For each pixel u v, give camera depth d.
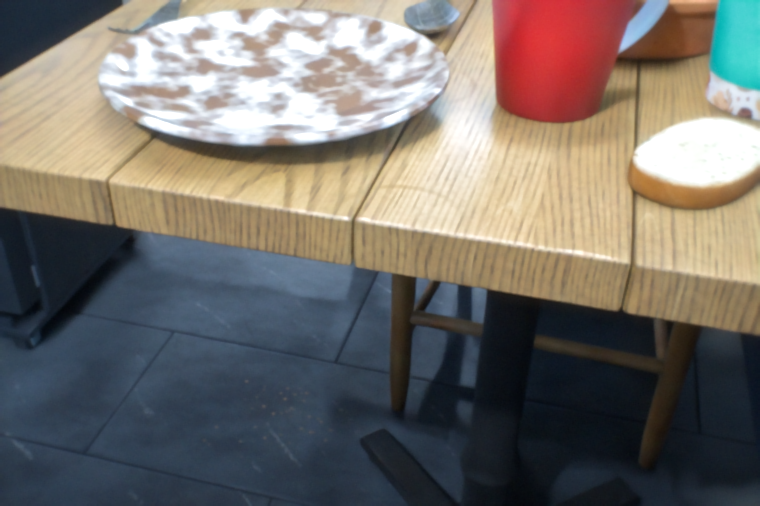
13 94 0.515
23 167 0.441
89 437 1.282
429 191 0.427
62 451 1.258
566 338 1.503
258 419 1.321
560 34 0.458
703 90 0.545
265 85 0.510
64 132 0.474
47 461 1.241
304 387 1.383
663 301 0.385
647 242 0.393
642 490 1.221
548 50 0.466
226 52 0.553
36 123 0.482
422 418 1.331
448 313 1.556
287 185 0.430
